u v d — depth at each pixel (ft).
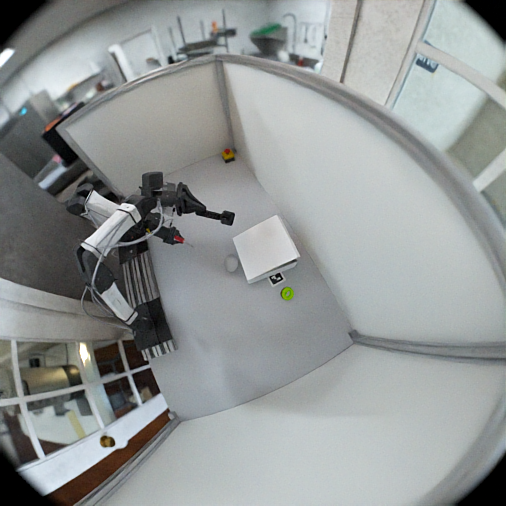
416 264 0.854
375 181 0.936
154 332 1.962
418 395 0.559
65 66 3.078
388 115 0.550
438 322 0.743
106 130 1.887
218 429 1.240
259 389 1.810
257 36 6.283
